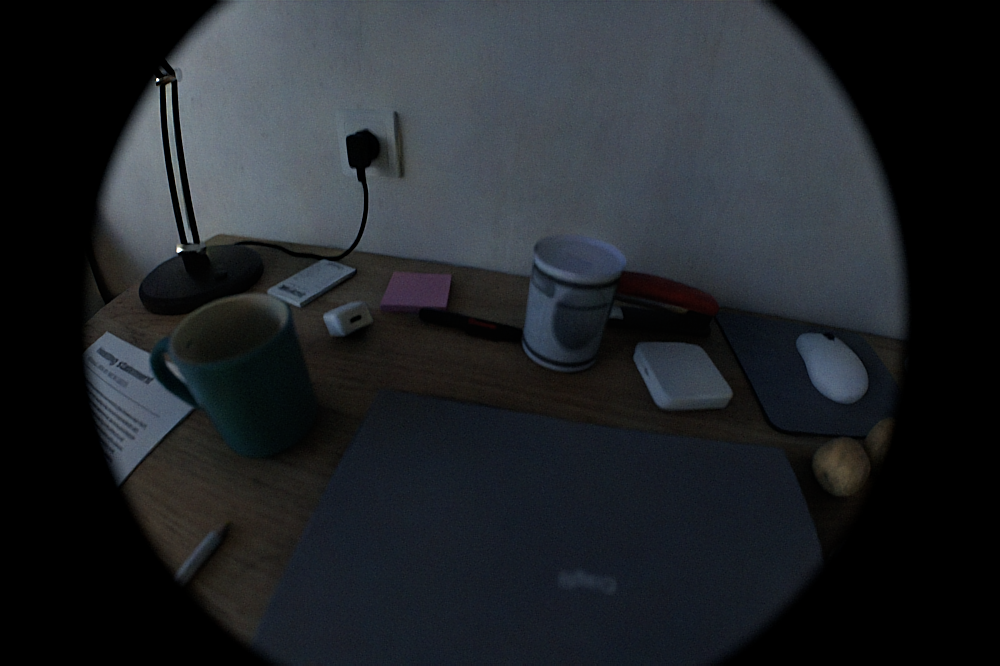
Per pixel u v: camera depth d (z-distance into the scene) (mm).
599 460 249
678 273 477
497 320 415
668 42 338
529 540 203
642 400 328
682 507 222
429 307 412
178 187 551
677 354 358
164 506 212
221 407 216
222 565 190
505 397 321
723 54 332
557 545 201
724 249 446
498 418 274
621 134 399
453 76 397
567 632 164
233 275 426
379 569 184
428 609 170
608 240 471
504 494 225
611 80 370
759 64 328
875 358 389
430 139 442
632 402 325
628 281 389
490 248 510
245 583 185
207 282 408
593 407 318
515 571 188
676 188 418
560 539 204
